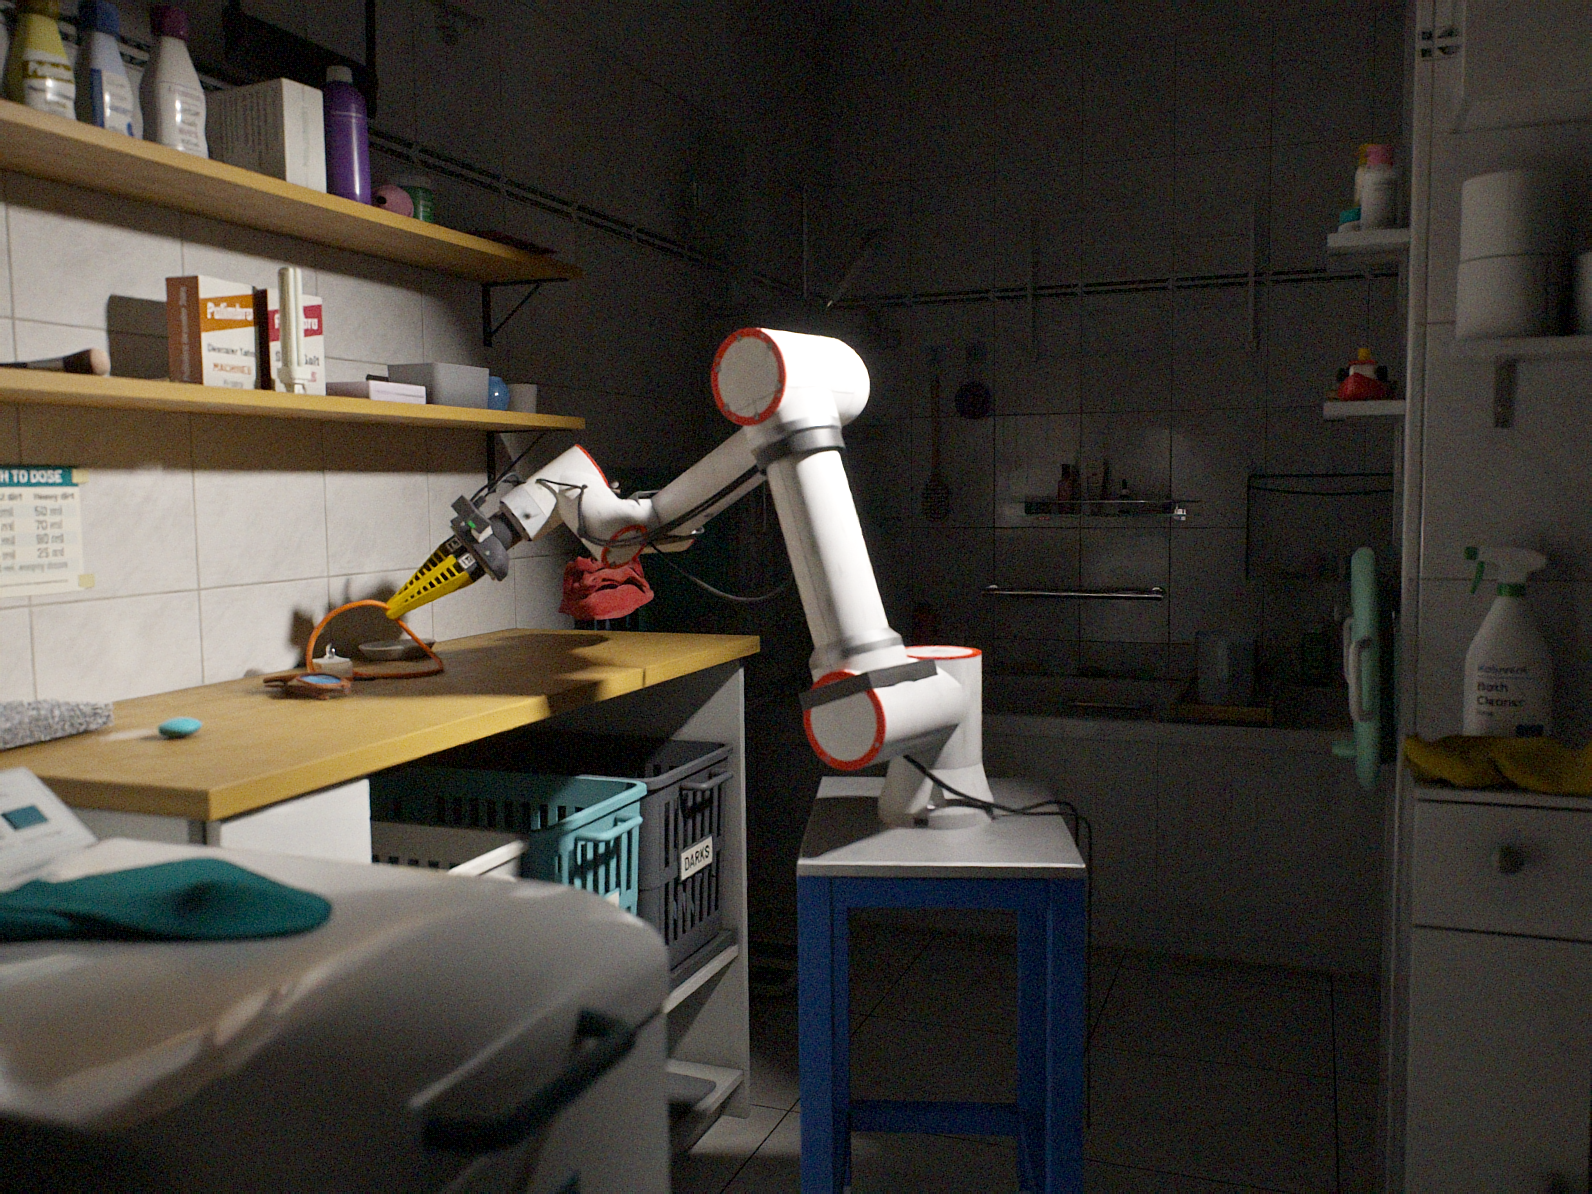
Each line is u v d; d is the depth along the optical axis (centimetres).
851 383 167.8
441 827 176.3
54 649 158.8
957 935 333.6
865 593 158.7
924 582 405.9
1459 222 170.3
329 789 132.3
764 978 299.5
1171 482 378.2
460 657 206.1
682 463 315.3
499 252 210.1
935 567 404.3
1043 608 393.8
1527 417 169.4
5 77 151.5
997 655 399.8
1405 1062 163.0
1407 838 167.3
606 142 278.9
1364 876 299.1
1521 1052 154.1
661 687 236.7
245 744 137.1
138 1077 63.4
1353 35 352.7
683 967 216.9
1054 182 382.8
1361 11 351.6
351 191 182.2
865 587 159.0
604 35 278.9
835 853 155.3
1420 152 171.2
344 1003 72.4
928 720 159.8
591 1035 79.6
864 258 363.9
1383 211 178.6
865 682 153.5
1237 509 372.6
